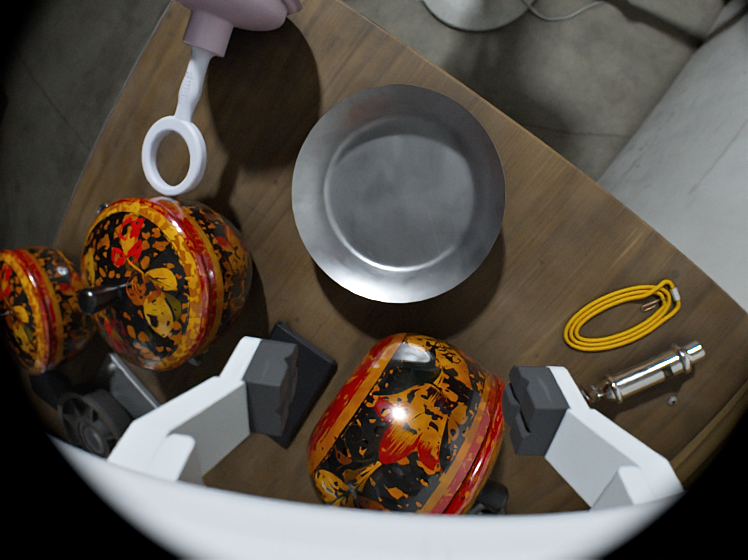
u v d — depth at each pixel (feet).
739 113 1.738
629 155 3.086
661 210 1.931
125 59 4.738
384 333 0.942
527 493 0.875
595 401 0.804
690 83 2.781
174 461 0.185
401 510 0.506
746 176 1.380
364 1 3.906
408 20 3.807
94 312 0.666
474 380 0.642
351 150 0.899
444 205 0.853
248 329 1.038
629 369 0.772
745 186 1.349
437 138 0.849
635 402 0.805
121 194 1.129
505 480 0.887
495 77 3.637
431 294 0.793
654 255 0.784
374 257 0.899
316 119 0.955
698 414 0.767
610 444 0.232
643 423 0.801
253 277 1.024
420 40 3.790
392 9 3.840
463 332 0.895
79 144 5.032
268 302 1.017
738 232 1.230
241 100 1.004
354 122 0.864
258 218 1.010
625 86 3.353
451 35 3.714
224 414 0.244
